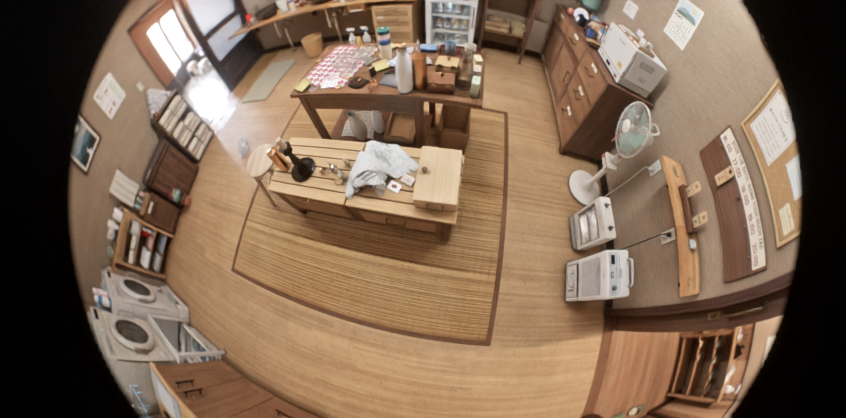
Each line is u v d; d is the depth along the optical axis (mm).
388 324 1282
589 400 987
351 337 1235
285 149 972
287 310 1270
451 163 1091
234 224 1490
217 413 404
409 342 1240
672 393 726
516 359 1186
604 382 1035
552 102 2019
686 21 415
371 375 1139
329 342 1210
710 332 669
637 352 1092
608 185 1560
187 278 1246
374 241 1483
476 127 1847
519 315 1302
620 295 892
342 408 1017
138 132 803
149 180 976
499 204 1591
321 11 2013
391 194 1141
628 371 1035
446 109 1642
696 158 638
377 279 1389
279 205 1566
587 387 1041
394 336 1252
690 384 578
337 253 1444
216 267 1332
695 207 643
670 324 694
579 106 1404
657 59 736
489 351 1215
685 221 636
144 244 1016
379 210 1109
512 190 1633
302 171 1166
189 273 1269
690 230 593
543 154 1763
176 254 1319
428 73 1072
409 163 1204
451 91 995
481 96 1010
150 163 1045
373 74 1055
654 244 947
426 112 1903
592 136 1457
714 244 474
